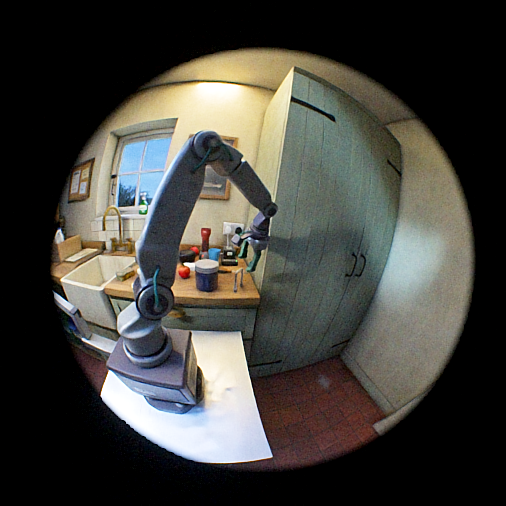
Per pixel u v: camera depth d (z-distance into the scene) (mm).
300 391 843
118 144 567
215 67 344
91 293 345
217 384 347
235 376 392
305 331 832
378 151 537
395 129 528
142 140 670
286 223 555
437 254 462
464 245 250
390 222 744
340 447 288
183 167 182
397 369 567
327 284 734
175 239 218
